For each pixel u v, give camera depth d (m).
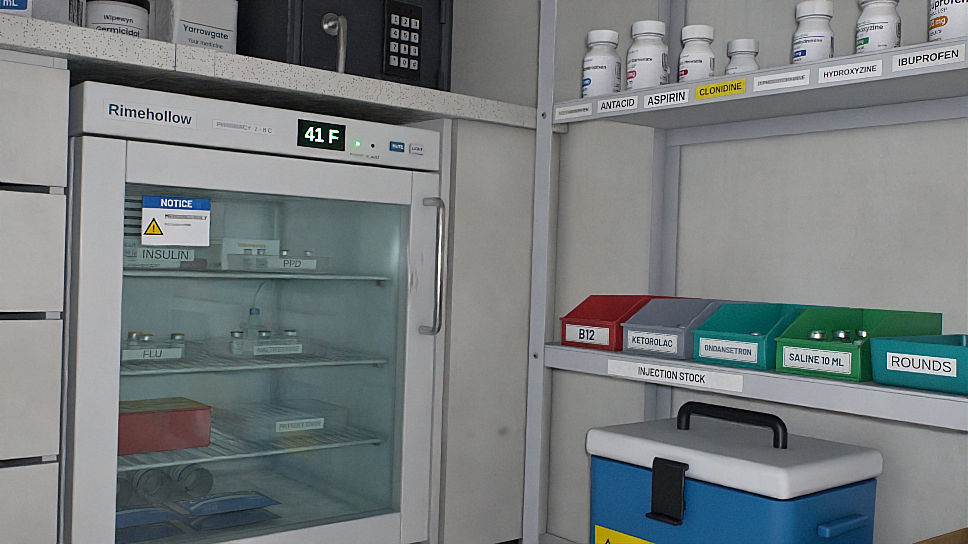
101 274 1.273
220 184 1.377
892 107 1.292
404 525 1.605
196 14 1.763
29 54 1.225
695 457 1.210
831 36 1.118
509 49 1.934
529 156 1.761
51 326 1.234
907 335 1.108
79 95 1.269
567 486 1.780
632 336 1.293
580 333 1.371
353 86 1.489
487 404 1.714
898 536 1.284
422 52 1.913
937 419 0.949
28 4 1.229
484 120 1.668
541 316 1.400
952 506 1.229
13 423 1.208
